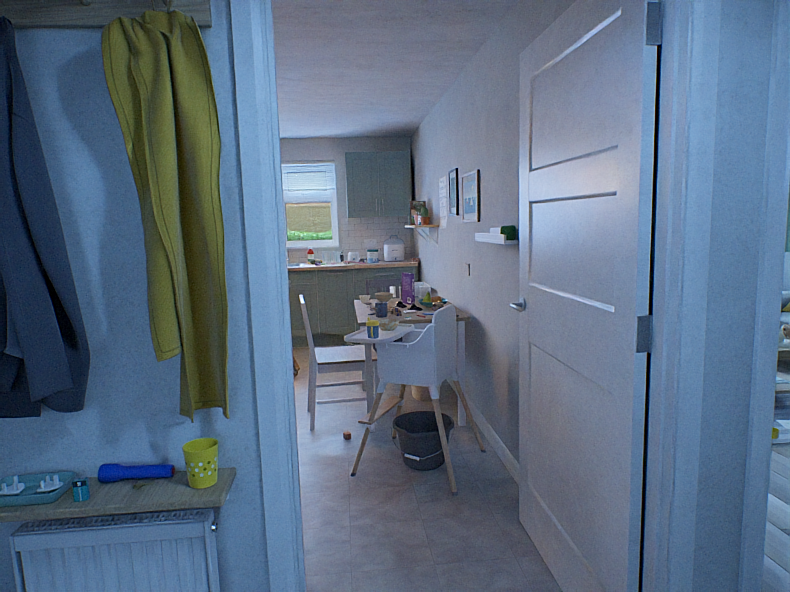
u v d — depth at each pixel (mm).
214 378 1170
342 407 4003
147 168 1056
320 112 4812
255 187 1120
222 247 1070
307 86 3893
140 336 1153
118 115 1029
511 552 2198
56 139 1085
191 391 1170
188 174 1079
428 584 2020
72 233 1112
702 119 1193
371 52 3163
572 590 1851
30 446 1161
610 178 1469
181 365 1118
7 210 961
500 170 2870
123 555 1128
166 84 1010
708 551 1359
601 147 1529
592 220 1604
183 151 1072
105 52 994
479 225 3357
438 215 4746
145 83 1029
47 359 993
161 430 1184
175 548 1143
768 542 2207
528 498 2276
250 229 1131
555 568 2001
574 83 1684
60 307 1075
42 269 1073
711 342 1283
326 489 2771
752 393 1305
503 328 2943
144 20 1010
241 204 1136
